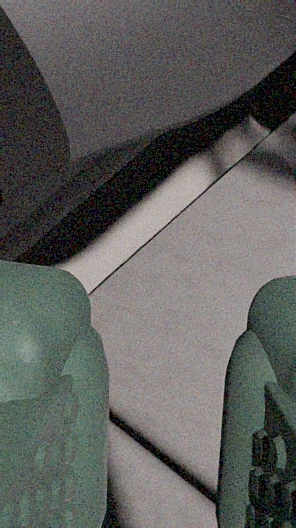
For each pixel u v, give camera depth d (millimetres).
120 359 421
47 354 105
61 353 108
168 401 388
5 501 93
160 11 192
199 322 413
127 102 206
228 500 117
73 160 222
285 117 544
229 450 115
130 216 518
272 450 106
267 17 204
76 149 215
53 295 109
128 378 409
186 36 198
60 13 187
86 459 114
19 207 330
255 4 200
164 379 398
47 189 332
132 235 521
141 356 415
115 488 369
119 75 199
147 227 524
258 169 471
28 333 104
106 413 116
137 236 522
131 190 515
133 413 394
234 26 201
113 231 516
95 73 197
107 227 514
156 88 206
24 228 334
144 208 521
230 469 116
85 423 112
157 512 350
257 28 205
